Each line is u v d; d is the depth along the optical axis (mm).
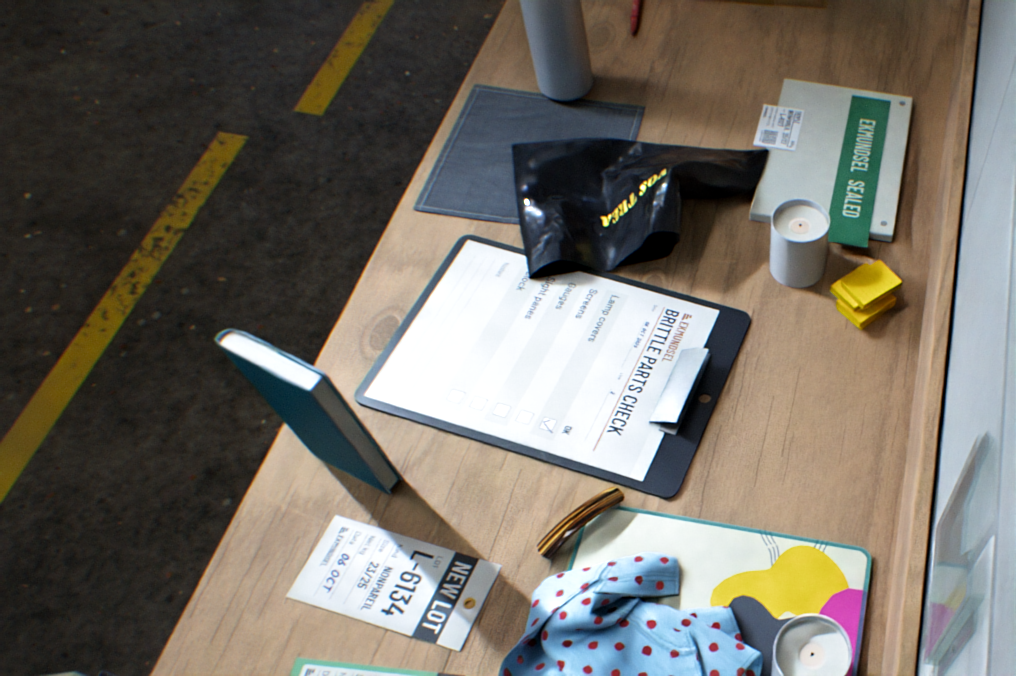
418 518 770
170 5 2539
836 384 859
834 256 939
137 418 1884
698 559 759
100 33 2467
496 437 809
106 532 1757
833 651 664
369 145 2307
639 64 1073
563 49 969
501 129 1005
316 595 731
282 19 2533
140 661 1638
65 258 2081
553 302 886
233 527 758
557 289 894
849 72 1084
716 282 914
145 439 1861
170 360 1959
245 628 716
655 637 704
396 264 906
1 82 2355
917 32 1128
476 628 725
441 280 893
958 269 816
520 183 943
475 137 997
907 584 655
